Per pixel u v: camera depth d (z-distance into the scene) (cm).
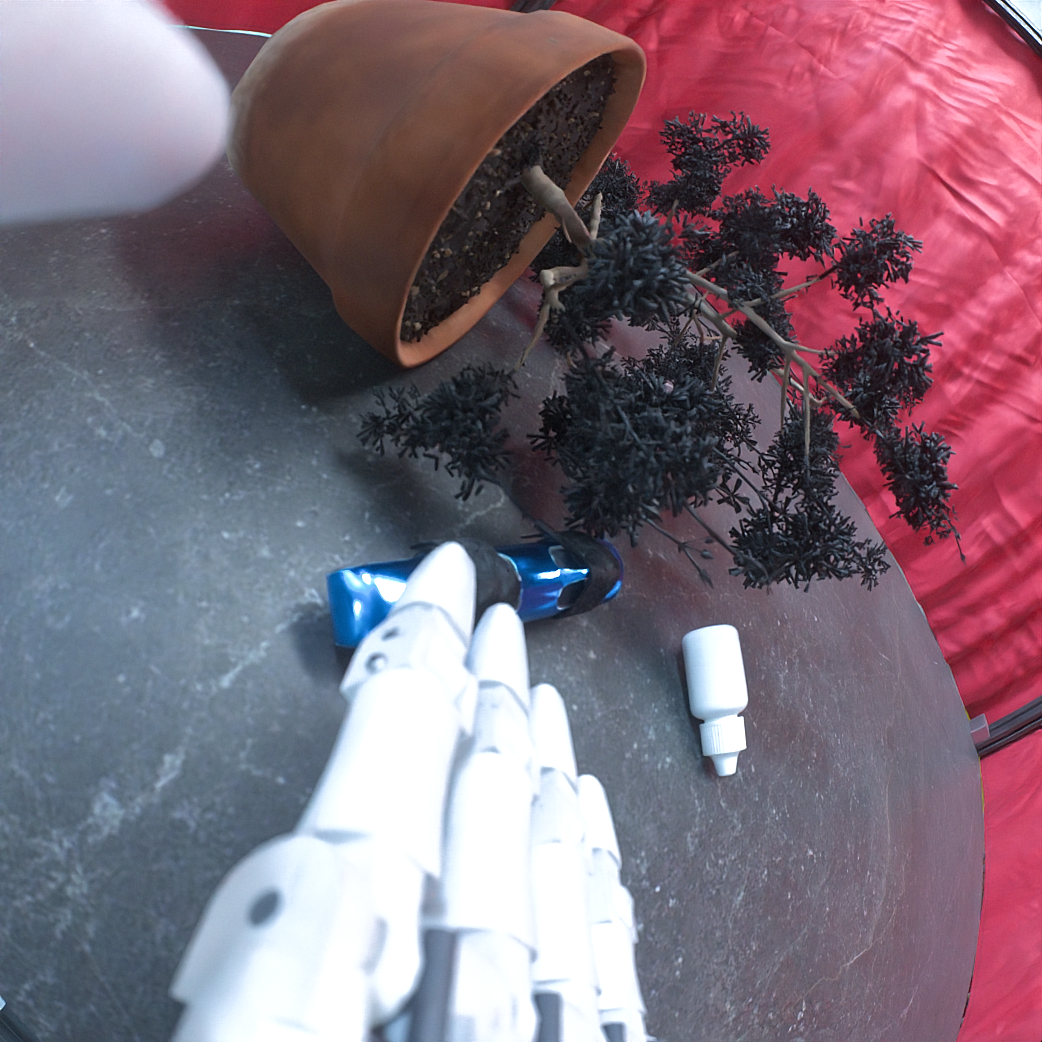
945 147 40.1
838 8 36.8
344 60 11.1
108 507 11.2
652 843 15.8
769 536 18.7
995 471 54.5
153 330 14.6
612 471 14.5
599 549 17.2
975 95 31.8
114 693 9.3
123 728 9.0
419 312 18.8
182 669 10.7
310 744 11.7
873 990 17.1
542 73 10.0
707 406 19.4
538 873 6.8
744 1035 12.1
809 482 17.3
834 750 26.8
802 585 35.6
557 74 10.0
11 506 9.2
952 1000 21.8
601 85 14.4
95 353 12.7
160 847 8.1
